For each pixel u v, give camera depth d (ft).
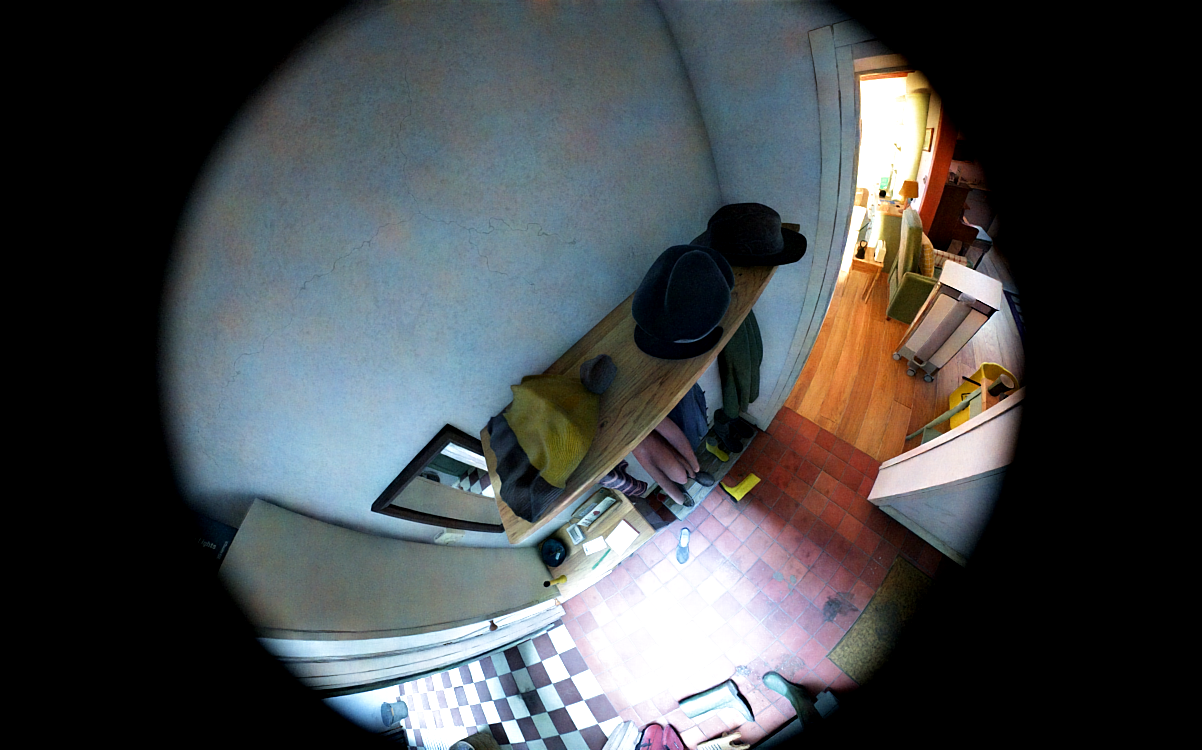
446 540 1.652
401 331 0.959
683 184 1.519
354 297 0.745
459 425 1.393
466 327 1.169
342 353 0.790
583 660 2.376
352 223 0.604
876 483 2.046
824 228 1.168
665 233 1.657
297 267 0.505
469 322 1.167
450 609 1.120
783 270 1.868
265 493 0.532
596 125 0.967
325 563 0.627
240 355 0.385
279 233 0.387
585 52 0.649
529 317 1.365
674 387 0.997
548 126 0.857
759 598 2.143
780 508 3.135
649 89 0.945
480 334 1.234
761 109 0.861
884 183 3.267
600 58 0.702
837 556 1.811
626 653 2.298
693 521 3.963
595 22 0.523
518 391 1.063
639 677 1.794
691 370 1.008
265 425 0.535
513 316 1.304
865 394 3.199
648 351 1.182
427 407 1.208
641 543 2.416
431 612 0.969
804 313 1.922
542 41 0.529
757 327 2.612
